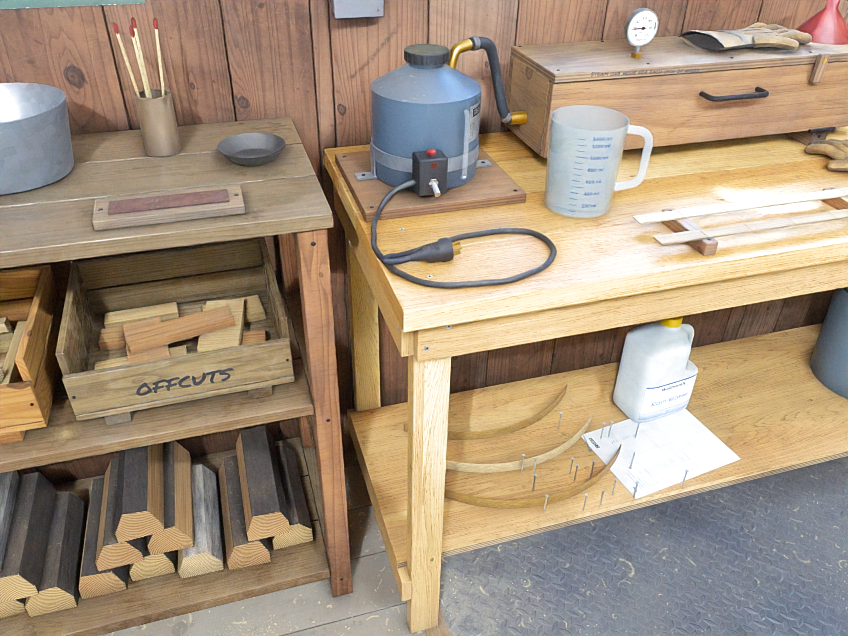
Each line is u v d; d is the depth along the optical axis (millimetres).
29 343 1087
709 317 1997
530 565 1593
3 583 1284
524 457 1595
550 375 1837
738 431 1676
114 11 1147
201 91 1255
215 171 1104
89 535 1436
